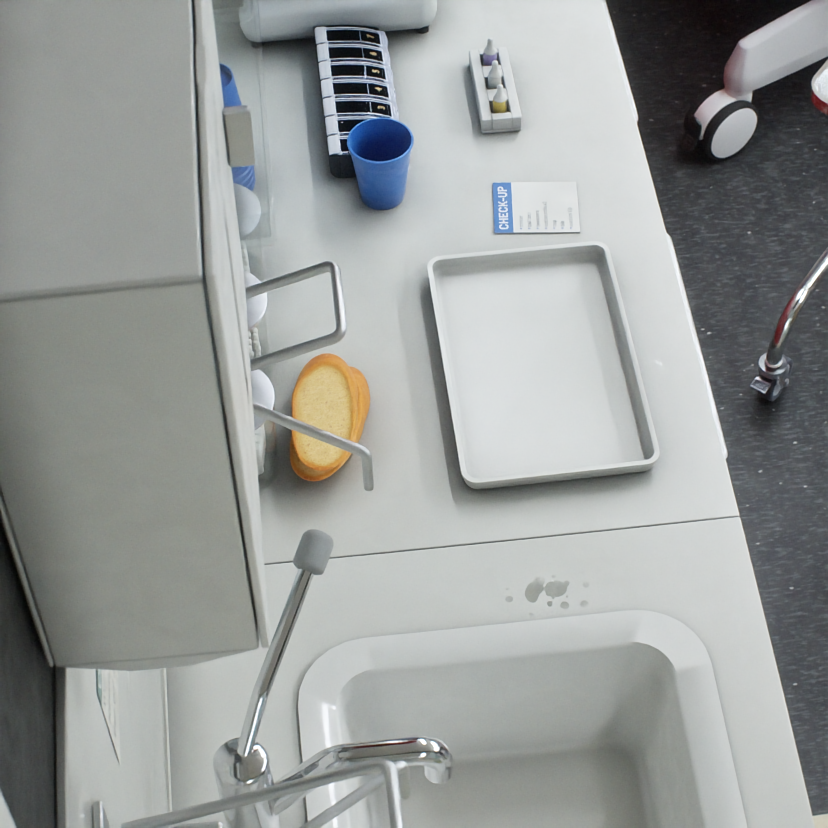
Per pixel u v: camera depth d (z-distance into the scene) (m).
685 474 1.818
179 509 0.953
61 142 0.882
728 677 1.676
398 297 1.966
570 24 2.234
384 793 1.760
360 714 1.714
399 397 1.883
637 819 1.737
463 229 2.025
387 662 1.689
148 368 0.869
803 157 3.380
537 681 1.717
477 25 2.235
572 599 1.732
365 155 2.043
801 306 2.902
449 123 2.129
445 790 1.761
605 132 2.116
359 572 1.755
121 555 0.978
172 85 0.905
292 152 2.104
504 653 1.693
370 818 1.737
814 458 2.957
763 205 3.305
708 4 3.652
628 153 2.094
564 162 2.086
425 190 2.062
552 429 1.852
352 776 1.122
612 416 1.861
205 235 0.842
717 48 3.569
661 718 1.712
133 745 1.395
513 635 1.704
